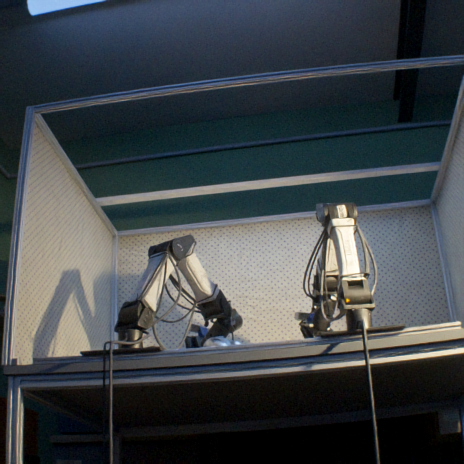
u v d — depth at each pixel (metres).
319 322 1.963
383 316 2.399
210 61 3.298
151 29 3.062
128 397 1.819
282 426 2.243
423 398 2.109
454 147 2.140
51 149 2.071
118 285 2.611
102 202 2.465
